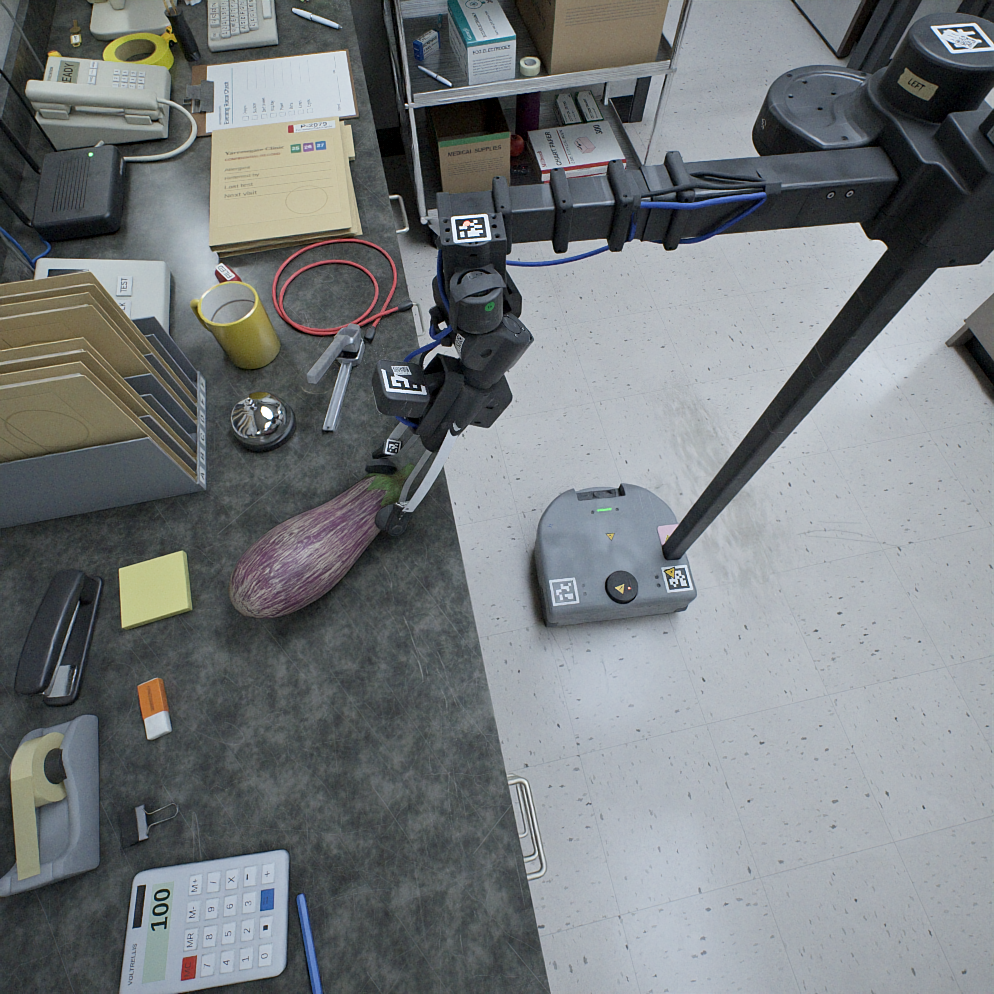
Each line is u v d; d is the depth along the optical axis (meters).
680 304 1.862
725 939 1.148
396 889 0.565
